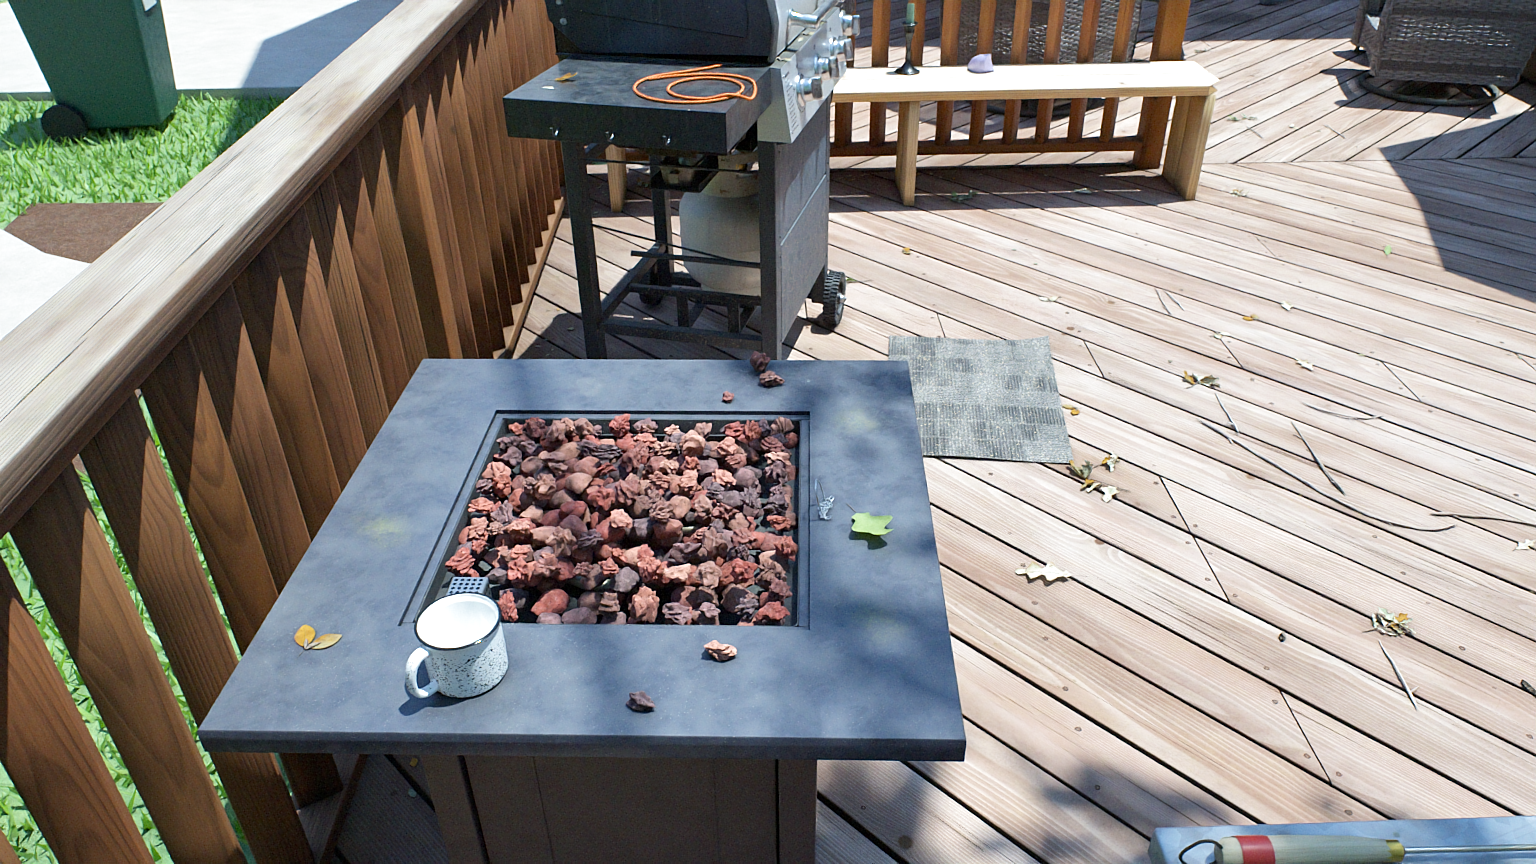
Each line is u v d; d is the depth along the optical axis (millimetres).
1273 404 2956
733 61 2525
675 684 1207
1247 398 2984
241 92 7497
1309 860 750
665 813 1459
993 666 2149
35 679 1066
